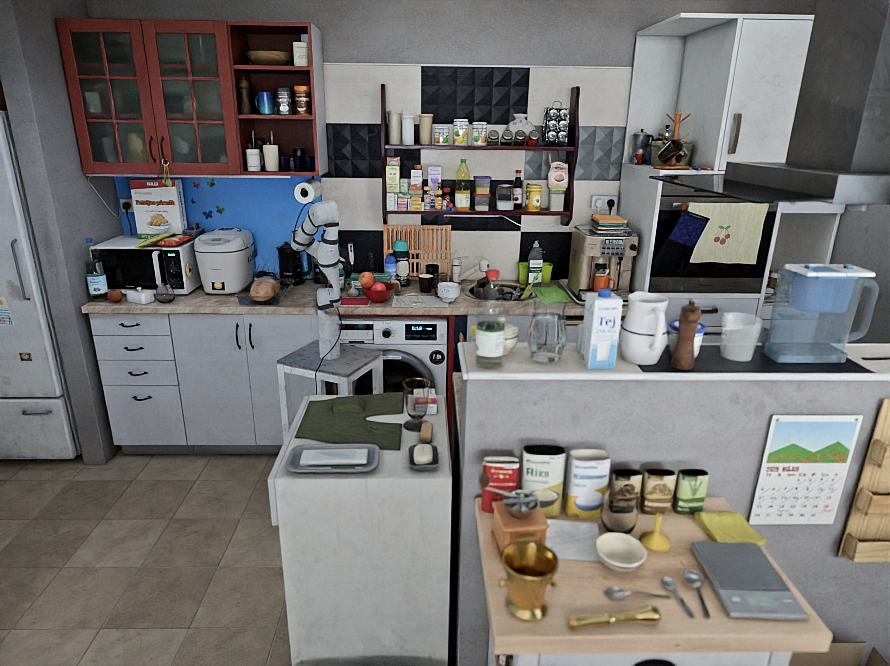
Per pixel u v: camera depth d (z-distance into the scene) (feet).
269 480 5.497
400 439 6.137
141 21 9.335
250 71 10.103
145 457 11.161
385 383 12.073
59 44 9.469
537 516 4.469
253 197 11.330
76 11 9.927
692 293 10.119
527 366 5.039
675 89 10.772
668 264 9.745
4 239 9.407
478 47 10.568
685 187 9.525
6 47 8.568
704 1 10.397
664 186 9.513
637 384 5.009
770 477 5.298
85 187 10.209
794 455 5.227
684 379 4.925
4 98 9.495
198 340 10.274
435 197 11.150
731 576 4.218
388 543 5.757
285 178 11.225
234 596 7.914
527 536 4.383
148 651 7.077
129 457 11.154
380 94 10.768
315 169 10.877
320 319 8.905
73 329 10.017
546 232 11.675
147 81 9.625
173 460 11.073
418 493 5.573
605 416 5.105
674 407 5.089
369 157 11.150
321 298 8.759
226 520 9.423
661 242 9.822
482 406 5.048
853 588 5.795
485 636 5.903
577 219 11.602
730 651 3.860
